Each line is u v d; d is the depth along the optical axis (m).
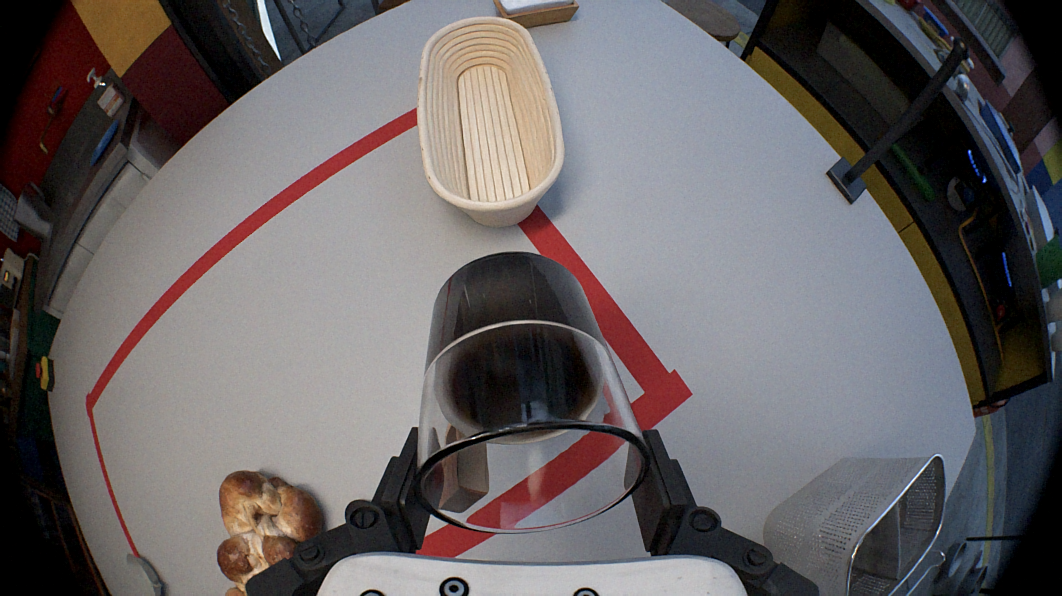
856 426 0.323
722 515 0.305
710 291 0.378
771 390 0.343
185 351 0.359
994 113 0.289
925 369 0.336
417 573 0.066
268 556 0.232
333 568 0.066
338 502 0.312
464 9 0.543
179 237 0.413
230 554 0.223
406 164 0.433
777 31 0.795
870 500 0.209
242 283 0.388
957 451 0.284
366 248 0.398
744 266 0.387
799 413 0.333
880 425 0.320
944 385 0.325
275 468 0.320
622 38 0.511
